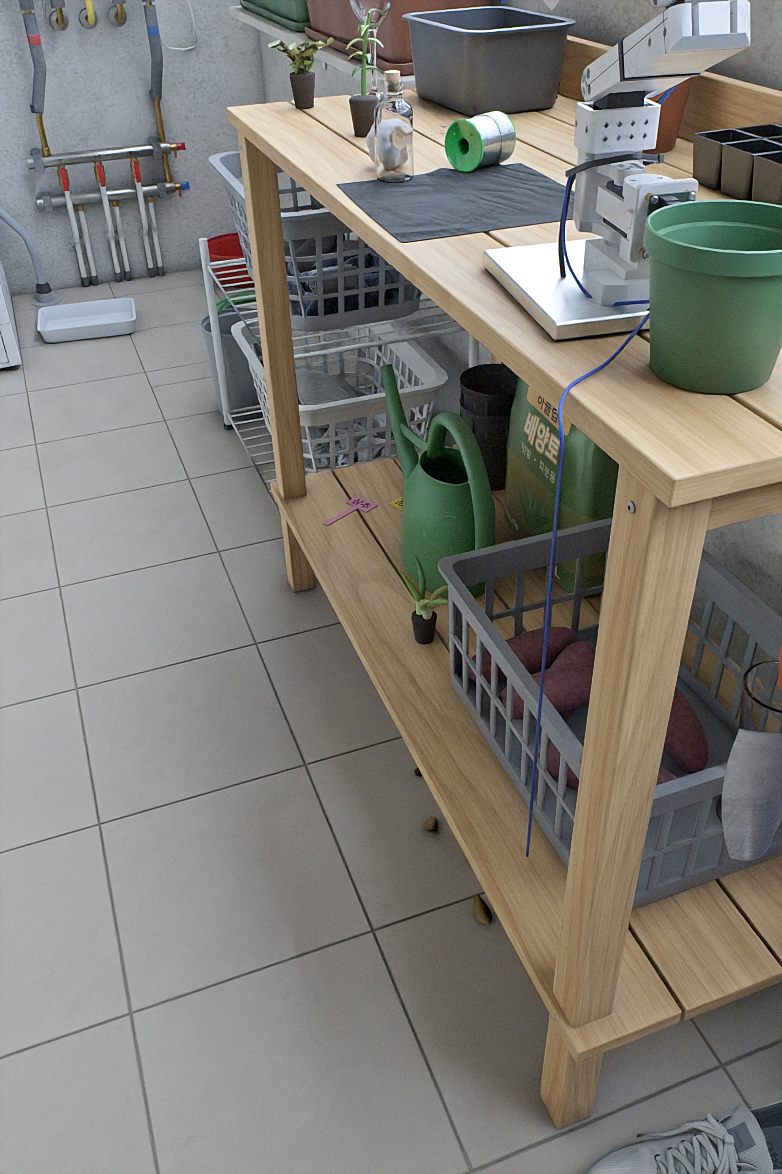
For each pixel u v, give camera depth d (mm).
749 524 1248
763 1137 923
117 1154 1019
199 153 3034
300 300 1714
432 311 2108
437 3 1467
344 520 1613
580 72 1308
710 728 1196
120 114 2898
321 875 1292
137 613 1753
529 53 1231
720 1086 1059
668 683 666
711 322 576
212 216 3152
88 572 1859
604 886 785
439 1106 1050
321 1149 1018
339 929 1226
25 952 1211
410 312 1807
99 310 2897
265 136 1209
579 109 707
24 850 1337
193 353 2674
